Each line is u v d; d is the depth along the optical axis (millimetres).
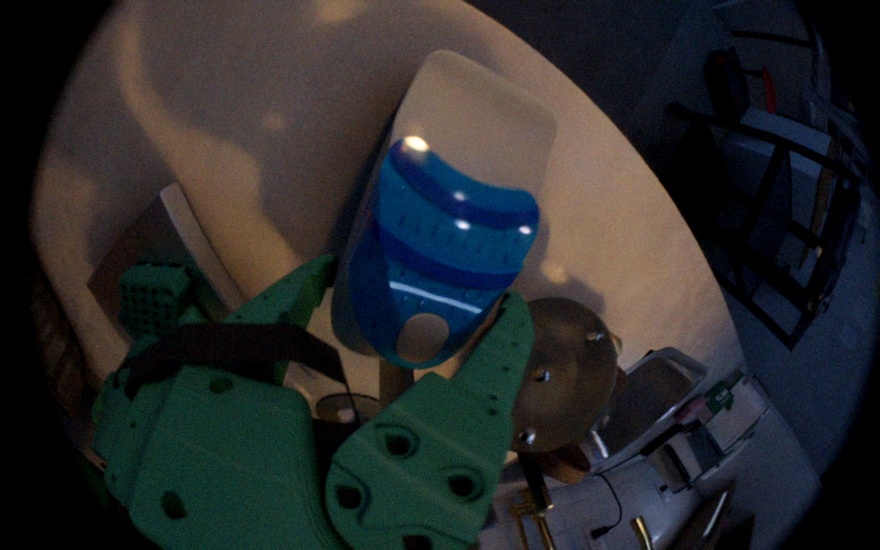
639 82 920
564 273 164
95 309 96
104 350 116
